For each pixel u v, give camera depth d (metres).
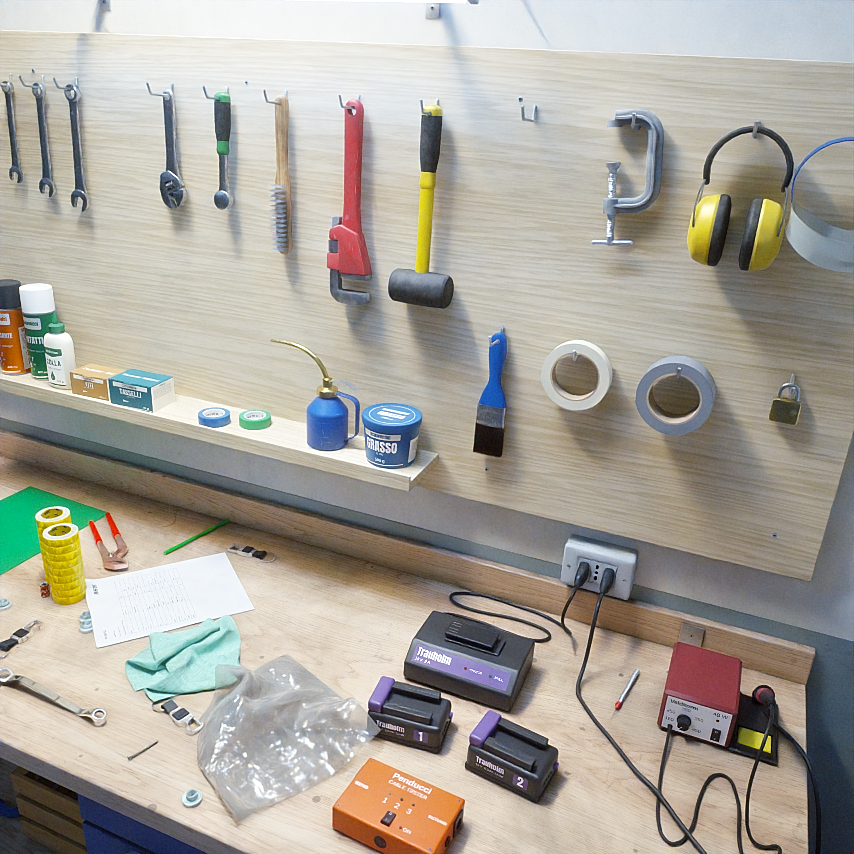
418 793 1.084
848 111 1.062
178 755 1.176
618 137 1.185
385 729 1.215
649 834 1.091
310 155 1.391
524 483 1.449
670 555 1.423
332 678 1.344
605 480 1.385
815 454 1.232
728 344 1.226
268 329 1.553
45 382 1.727
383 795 1.078
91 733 1.206
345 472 1.429
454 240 1.342
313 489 1.691
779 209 1.086
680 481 1.332
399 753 1.202
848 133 1.071
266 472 1.726
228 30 1.407
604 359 1.280
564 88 1.191
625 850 1.066
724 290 1.201
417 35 1.282
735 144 1.128
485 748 1.154
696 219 1.116
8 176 1.679
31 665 1.335
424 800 1.074
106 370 1.677
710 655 1.327
